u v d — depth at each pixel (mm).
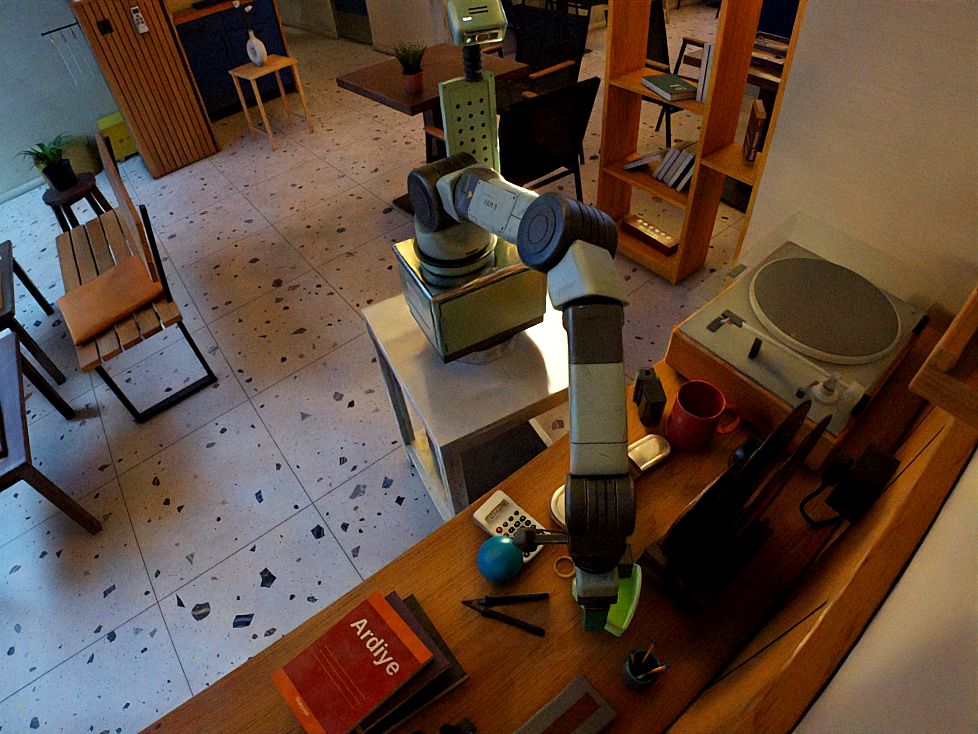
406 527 1690
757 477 667
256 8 4003
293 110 4316
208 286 2684
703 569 577
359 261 2686
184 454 1960
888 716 186
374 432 1957
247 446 1962
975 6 752
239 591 1578
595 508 541
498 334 1140
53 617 1537
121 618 1530
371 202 3079
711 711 442
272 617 1516
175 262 2883
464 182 830
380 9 4869
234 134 4110
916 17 826
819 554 720
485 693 668
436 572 792
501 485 884
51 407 2198
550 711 627
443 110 957
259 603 1548
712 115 1785
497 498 840
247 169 3602
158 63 3279
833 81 1004
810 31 987
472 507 862
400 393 1561
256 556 1656
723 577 727
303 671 642
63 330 2578
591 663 681
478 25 790
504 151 1982
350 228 2908
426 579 786
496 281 1032
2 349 1787
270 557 1651
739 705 352
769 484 508
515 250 1057
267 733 648
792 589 688
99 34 2966
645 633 699
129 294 1881
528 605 745
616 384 569
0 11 3234
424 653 649
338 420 2009
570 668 680
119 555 1683
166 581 1611
